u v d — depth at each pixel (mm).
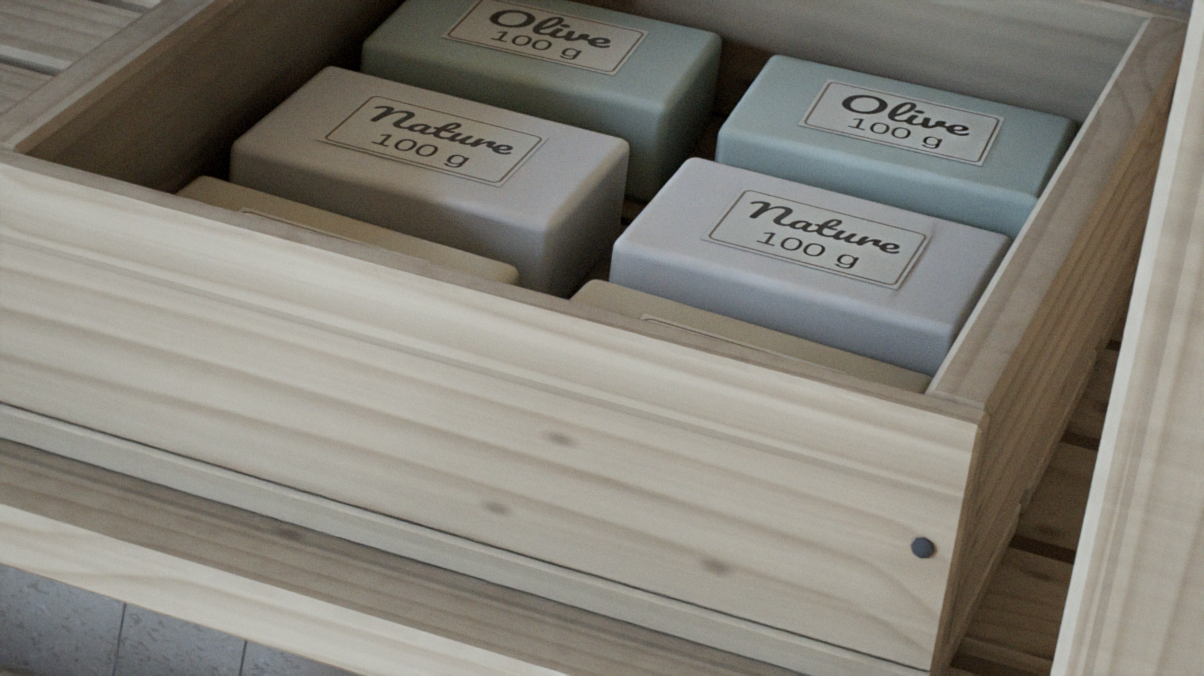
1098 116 784
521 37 868
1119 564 600
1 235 700
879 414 642
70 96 729
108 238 690
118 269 693
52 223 694
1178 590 598
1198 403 580
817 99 852
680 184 795
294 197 789
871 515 652
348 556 698
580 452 671
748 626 675
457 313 667
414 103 821
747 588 670
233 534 700
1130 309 580
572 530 680
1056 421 759
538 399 669
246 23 806
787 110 844
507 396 671
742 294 756
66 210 691
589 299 734
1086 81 865
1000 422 659
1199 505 589
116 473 718
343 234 750
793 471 654
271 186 790
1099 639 608
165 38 765
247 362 691
